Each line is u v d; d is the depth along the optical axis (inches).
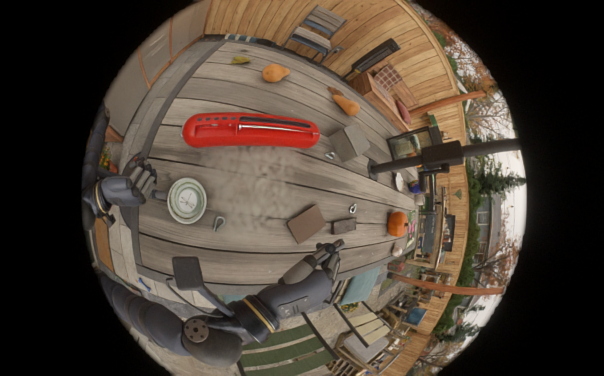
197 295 26.83
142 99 14.70
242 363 7.65
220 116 8.07
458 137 70.65
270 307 4.73
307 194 14.88
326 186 16.22
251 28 28.66
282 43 42.67
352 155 15.71
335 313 52.80
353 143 15.04
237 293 10.33
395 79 51.34
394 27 16.75
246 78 11.75
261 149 12.69
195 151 9.52
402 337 42.36
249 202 11.90
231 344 2.48
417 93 55.67
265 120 10.11
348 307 43.68
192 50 22.39
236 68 10.99
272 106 13.39
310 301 5.54
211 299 2.95
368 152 21.25
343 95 19.80
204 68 8.81
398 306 76.59
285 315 4.91
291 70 14.93
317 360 10.71
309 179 15.13
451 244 98.92
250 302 4.56
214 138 8.47
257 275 11.60
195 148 9.51
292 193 14.03
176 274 2.14
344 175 17.83
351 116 20.00
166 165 7.98
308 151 15.29
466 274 81.98
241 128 9.39
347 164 18.27
